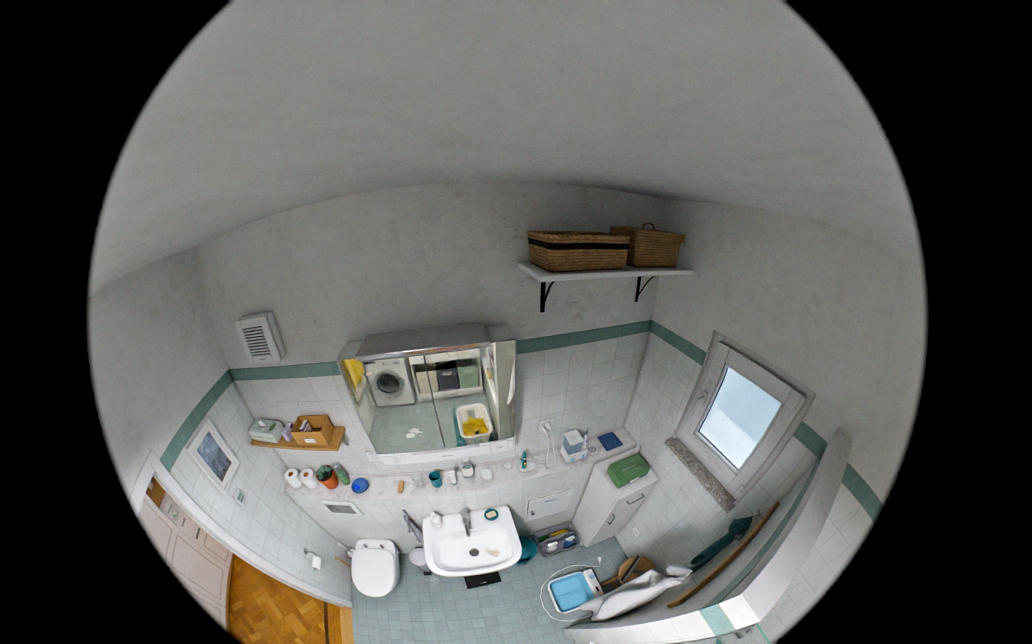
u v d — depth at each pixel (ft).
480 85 0.602
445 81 0.552
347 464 4.066
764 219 1.963
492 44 0.378
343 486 3.892
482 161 1.807
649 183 2.346
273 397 3.173
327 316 3.047
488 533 4.336
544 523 5.757
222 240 2.087
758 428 2.247
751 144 0.596
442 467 4.623
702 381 3.413
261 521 2.145
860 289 0.730
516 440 4.780
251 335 2.527
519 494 4.701
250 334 2.550
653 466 4.426
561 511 5.640
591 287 3.909
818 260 1.297
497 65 0.483
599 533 4.780
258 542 1.733
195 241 1.516
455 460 4.618
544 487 4.815
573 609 3.308
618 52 0.359
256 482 2.556
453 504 4.354
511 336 3.352
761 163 0.734
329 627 1.849
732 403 2.793
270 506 2.622
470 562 3.704
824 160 0.297
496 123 0.978
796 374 1.687
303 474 3.606
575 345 4.237
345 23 0.184
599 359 4.506
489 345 3.028
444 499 4.218
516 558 3.533
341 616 2.421
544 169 2.176
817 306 1.387
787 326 1.848
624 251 2.909
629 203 3.534
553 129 1.052
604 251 2.834
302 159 0.911
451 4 0.216
